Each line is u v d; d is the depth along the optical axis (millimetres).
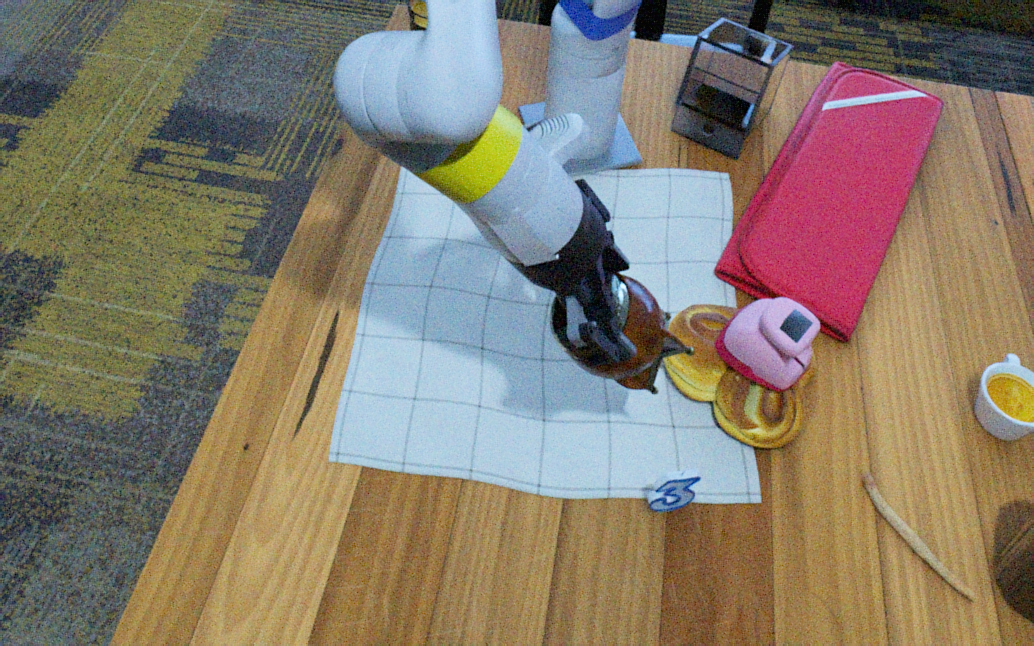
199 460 890
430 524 853
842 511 874
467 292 1039
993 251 1105
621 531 854
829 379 974
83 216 1995
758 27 1758
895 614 809
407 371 965
